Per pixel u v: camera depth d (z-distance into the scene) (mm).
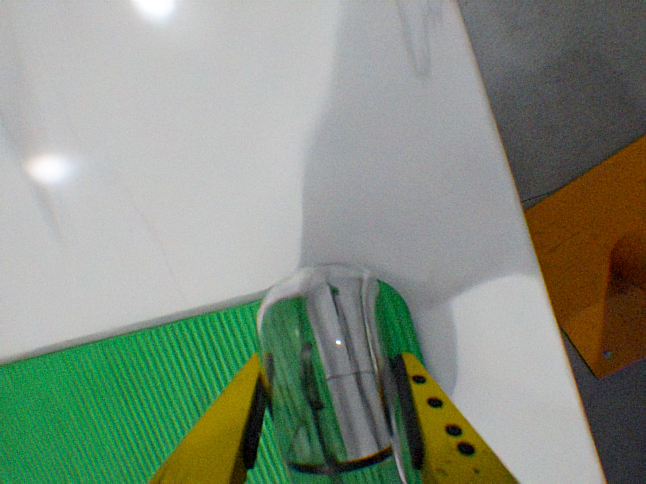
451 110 120
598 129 919
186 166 139
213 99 132
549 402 134
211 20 127
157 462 164
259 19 124
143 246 148
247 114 131
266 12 123
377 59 121
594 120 917
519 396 135
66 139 145
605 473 1091
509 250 126
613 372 1018
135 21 131
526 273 126
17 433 174
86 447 169
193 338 148
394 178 127
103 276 154
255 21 125
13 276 162
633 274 860
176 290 150
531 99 930
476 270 129
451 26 115
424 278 132
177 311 152
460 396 139
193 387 153
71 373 162
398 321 133
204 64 130
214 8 126
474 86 118
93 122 141
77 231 152
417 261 132
